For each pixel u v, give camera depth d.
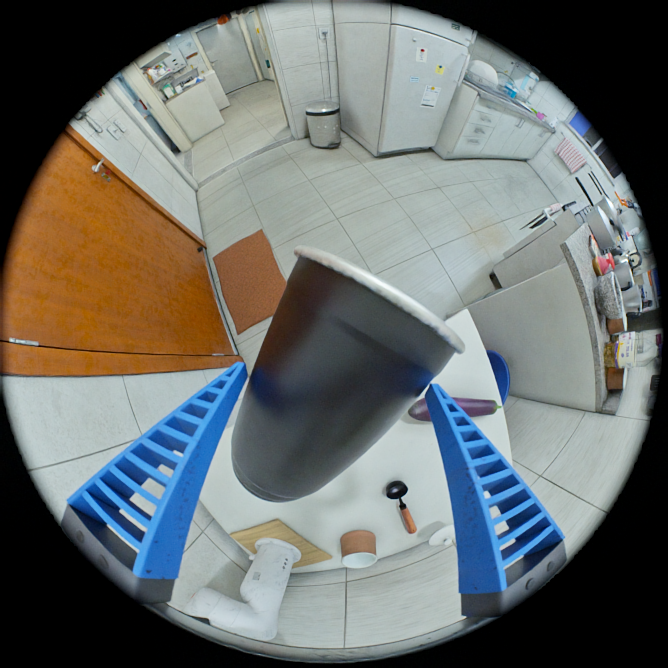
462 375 0.352
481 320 0.789
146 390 0.414
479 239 1.138
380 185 1.226
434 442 0.341
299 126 1.192
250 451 0.085
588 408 0.230
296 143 1.340
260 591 0.140
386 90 0.586
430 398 0.091
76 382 0.184
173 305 0.708
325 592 0.213
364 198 1.218
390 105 0.696
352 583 0.234
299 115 1.067
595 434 0.145
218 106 1.533
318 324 0.067
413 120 0.840
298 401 0.071
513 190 1.172
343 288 0.062
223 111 1.633
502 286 0.996
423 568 0.211
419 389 0.074
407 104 0.687
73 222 0.183
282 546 0.305
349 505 0.335
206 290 1.067
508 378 0.646
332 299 0.064
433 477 0.330
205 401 0.067
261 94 1.637
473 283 1.109
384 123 0.864
